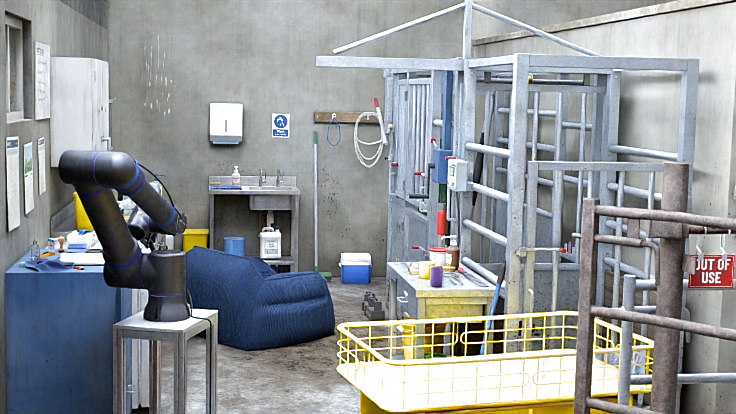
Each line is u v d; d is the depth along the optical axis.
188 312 4.436
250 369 6.454
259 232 9.579
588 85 6.108
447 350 6.284
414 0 9.594
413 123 7.432
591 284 3.308
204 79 9.379
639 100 5.988
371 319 7.889
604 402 3.312
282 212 9.622
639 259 5.975
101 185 3.998
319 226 9.690
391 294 5.821
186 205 9.479
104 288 4.648
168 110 9.360
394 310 5.834
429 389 3.907
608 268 6.126
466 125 5.898
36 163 5.419
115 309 4.666
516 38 8.385
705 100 5.195
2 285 4.534
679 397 5.229
